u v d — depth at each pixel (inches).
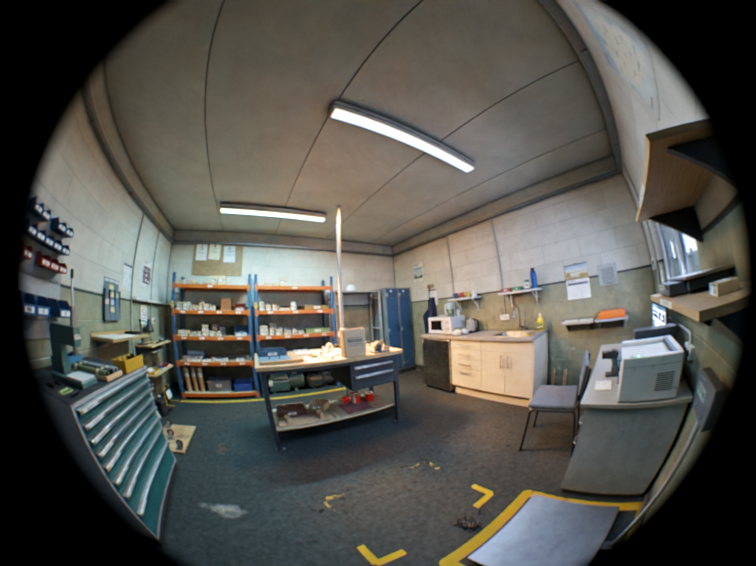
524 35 19.80
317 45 28.05
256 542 13.79
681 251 19.05
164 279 96.64
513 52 26.72
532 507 20.40
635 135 20.57
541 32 16.52
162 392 70.75
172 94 24.67
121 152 29.11
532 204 96.52
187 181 66.90
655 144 5.23
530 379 75.81
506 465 42.05
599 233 67.51
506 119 53.71
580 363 72.03
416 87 44.70
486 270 122.74
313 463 52.19
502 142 66.21
